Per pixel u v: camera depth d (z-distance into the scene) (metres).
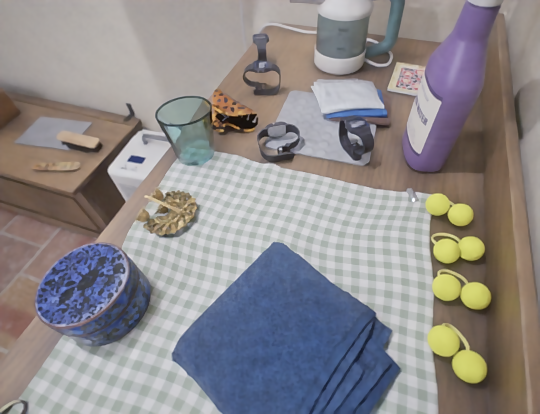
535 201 0.397
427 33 0.759
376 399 0.316
